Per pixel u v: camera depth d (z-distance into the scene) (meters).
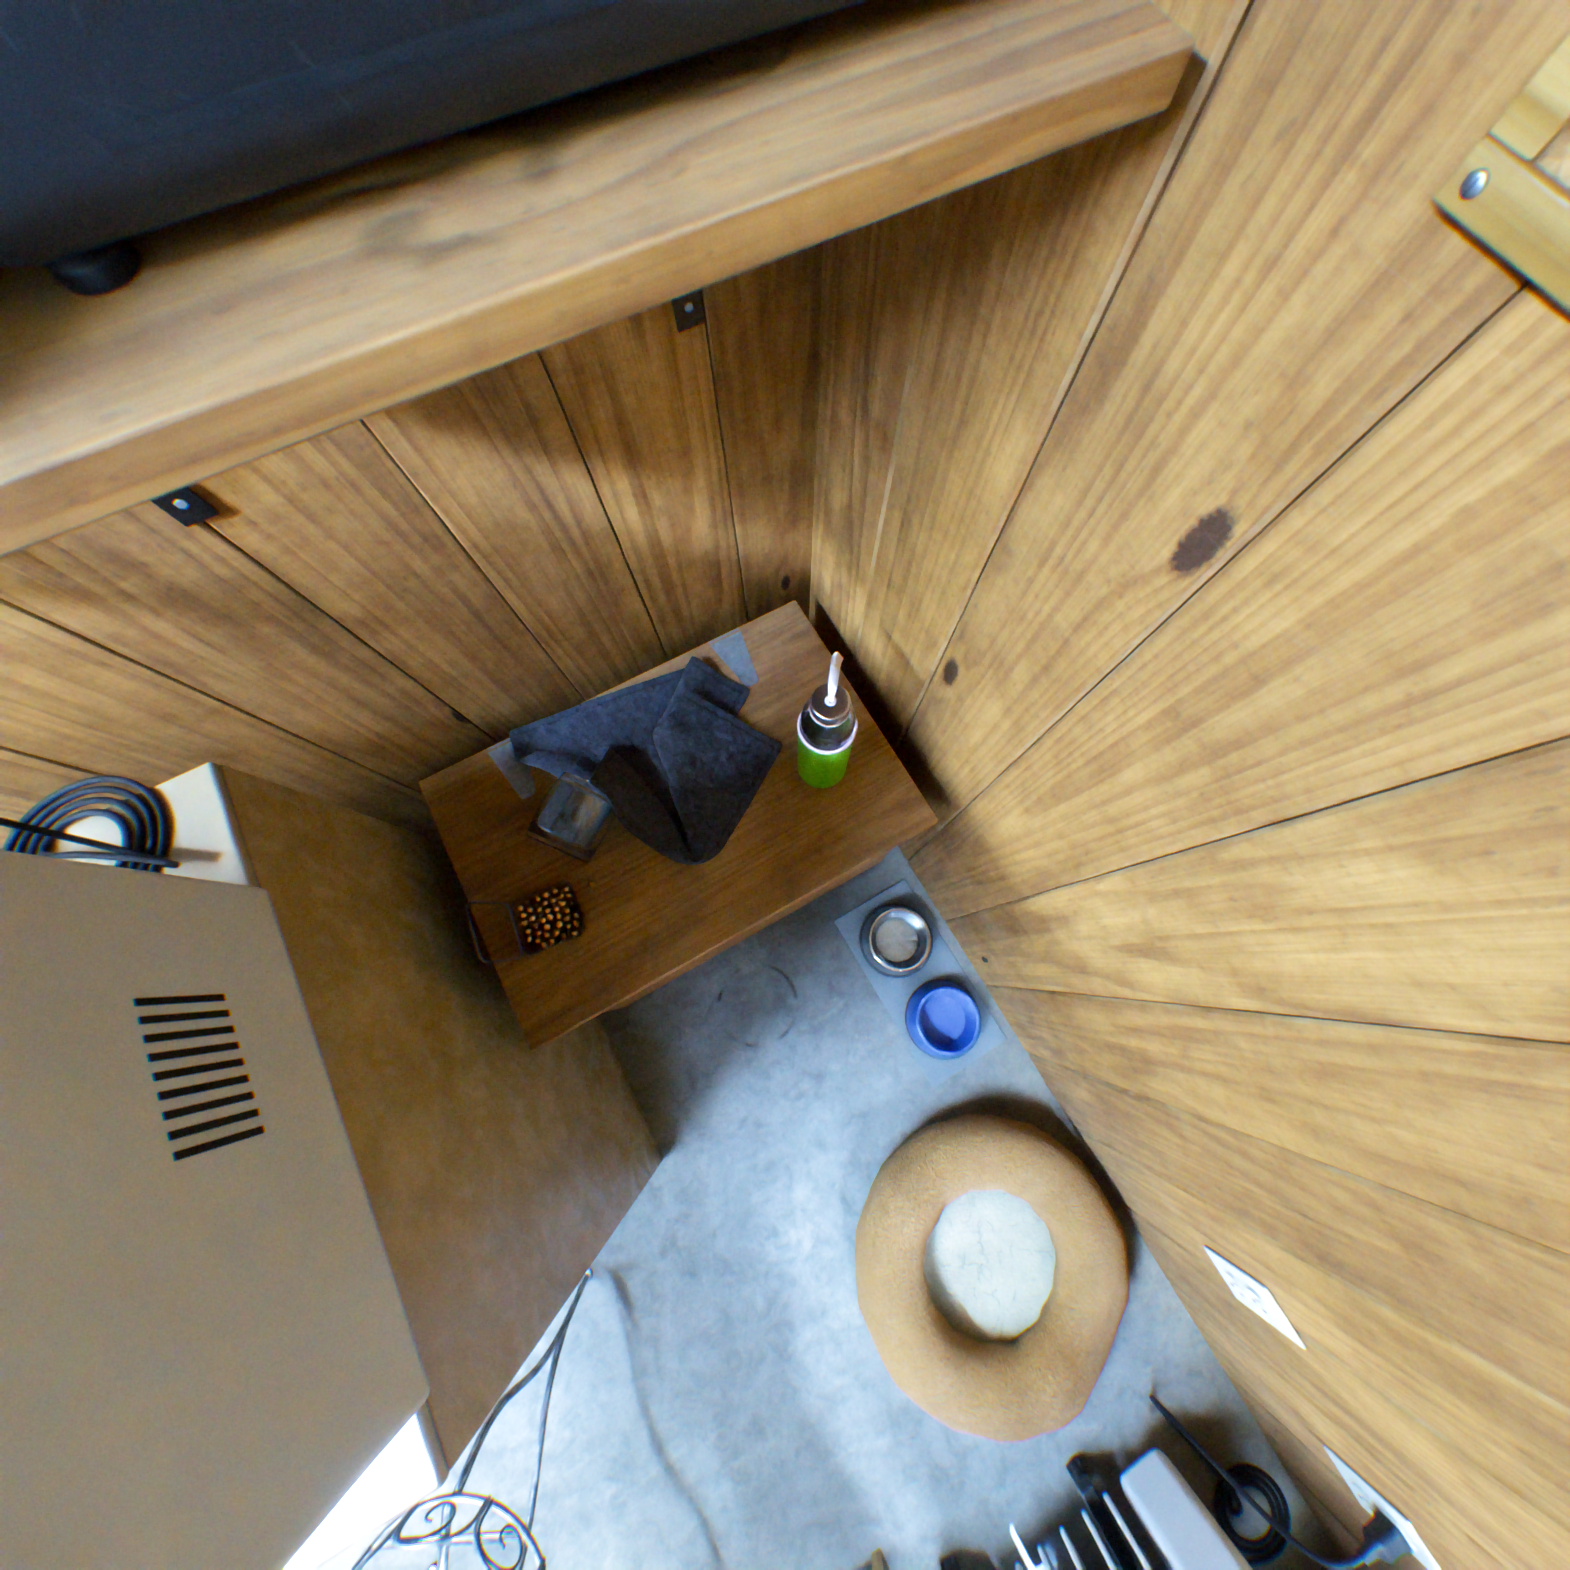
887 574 0.692
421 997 0.667
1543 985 0.288
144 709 0.561
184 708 0.581
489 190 0.186
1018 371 0.386
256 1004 0.447
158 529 0.442
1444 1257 0.433
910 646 0.731
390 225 0.182
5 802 0.572
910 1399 1.007
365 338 0.169
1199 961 0.522
